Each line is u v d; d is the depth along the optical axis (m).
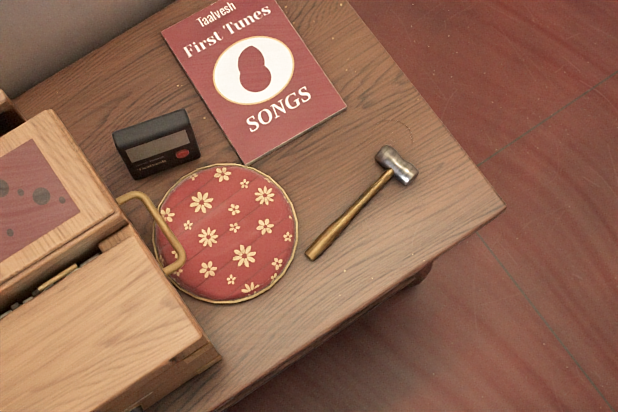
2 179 0.833
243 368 1.023
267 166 1.085
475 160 1.616
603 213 1.592
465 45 1.675
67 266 0.866
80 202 0.828
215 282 1.031
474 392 1.510
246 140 1.083
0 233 0.820
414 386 1.512
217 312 1.039
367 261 1.056
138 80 1.113
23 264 0.813
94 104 1.104
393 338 1.532
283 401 1.504
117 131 0.993
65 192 0.830
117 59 1.120
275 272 1.037
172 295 0.836
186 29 1.121
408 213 1.071
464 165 1.087
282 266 1.041
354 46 1.127
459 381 1.514
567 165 1.615
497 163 1.615
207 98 1.097
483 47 1.674
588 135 1.630
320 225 1.067
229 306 1.041
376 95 1.110
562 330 1.538
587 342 1.533
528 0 1.700
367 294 1.046
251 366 1.023
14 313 0.830
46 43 1.082
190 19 1.124
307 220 1.068
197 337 0.826
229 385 1.018
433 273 1.562
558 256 1.572
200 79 1.103
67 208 0.826
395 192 1.078
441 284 1.557
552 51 1.673
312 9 1.140
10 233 0.820
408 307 1.546
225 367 1.023
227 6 1.129
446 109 1.641
